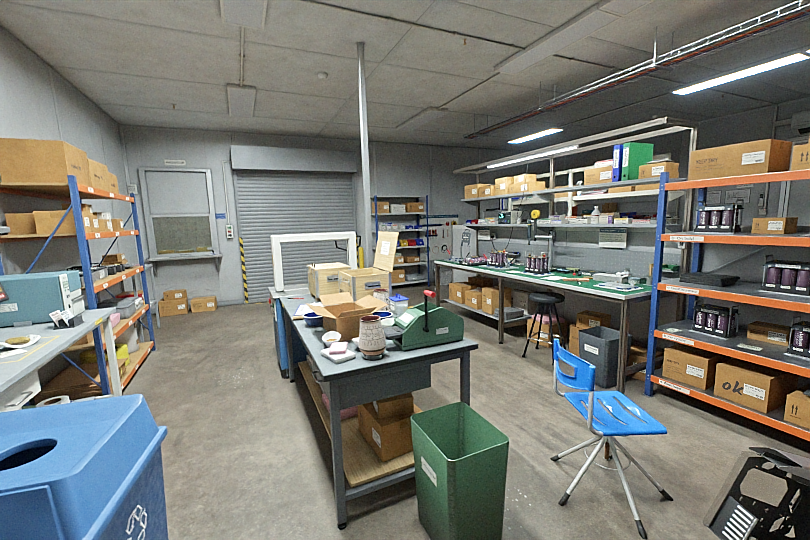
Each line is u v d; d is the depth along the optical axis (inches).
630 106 208.94
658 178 107.53
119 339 142.30
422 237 304.97
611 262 136.31
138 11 102.30
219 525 66.52
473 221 200.46
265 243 252.98
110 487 37.59
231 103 176.99
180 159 227.51
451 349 68.88
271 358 148.18
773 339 91.11
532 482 74.78
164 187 225.73
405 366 66.69
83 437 40.70
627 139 126.69
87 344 105.31
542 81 165.56
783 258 94.26
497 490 56.97
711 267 108.91
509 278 147.96
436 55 135.78
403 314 72.41
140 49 124.12
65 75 143.08
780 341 90.00
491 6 105.27
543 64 146.92
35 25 107.65
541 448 85.59
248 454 86.79
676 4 107.22
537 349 148.87
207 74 146.36
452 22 113.22
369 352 63.70
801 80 174.91
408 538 62.57
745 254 101.29
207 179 233.36
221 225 241.69
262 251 252.45
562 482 74.52
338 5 102.44
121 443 41.02
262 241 252.07
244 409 107.98
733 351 88.13
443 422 67.78
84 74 142.71
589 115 225.33
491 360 138.97
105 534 36.01
